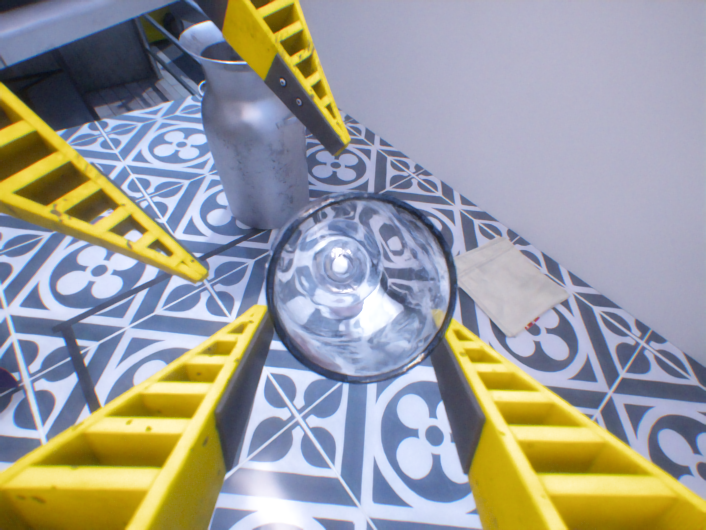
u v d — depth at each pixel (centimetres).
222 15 12.0
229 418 6.1
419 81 67.7
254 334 8.0
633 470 5.0
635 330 56.3
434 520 38.5
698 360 53.4
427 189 74.5
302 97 12.6
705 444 46.0
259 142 47.9
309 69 13.1
